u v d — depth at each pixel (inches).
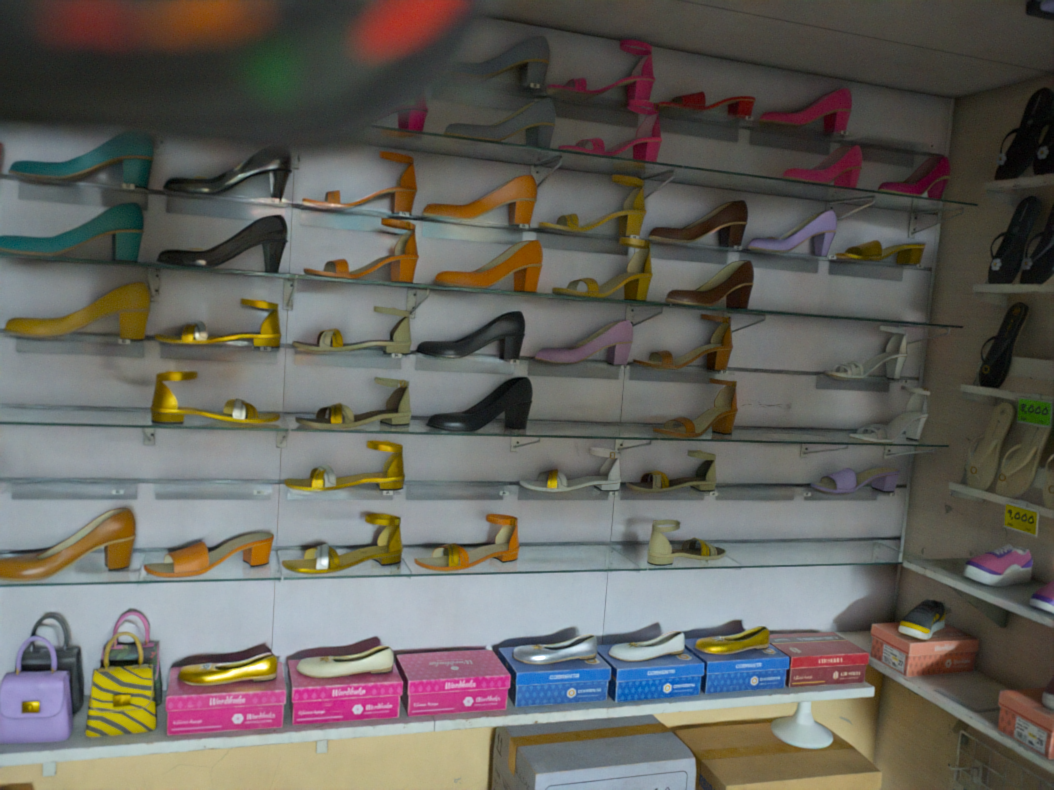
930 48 84.26
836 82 96.45
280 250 75.66
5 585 69.20
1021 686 90.15
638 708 86.53
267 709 76.57
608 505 93.92
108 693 73.21
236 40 7.95
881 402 103.00
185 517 81.17
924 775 101.82
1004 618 91.98
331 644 86.61
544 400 90.42
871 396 102.48
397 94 11.42
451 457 88.13
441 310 86.16
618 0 77.36
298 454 83.59
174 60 9.17
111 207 76.45
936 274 102.92
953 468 99.49
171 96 9.48
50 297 75.82
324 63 9.88
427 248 85.07
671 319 93.69
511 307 88.25
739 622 100.52
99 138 9.63
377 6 9.62
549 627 93.46
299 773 87.99
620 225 89.42
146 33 7.64
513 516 86.18
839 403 101.26
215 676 76.57
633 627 96.48
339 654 86.96
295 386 82.81
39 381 76.29
